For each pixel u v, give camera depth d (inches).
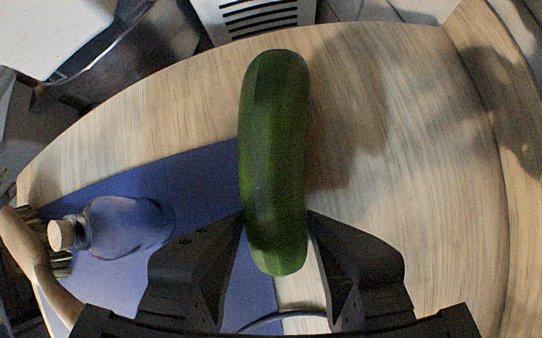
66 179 7.65
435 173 5.78
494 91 4.28
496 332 5.18
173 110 6.84
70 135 7.62
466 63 5.11
